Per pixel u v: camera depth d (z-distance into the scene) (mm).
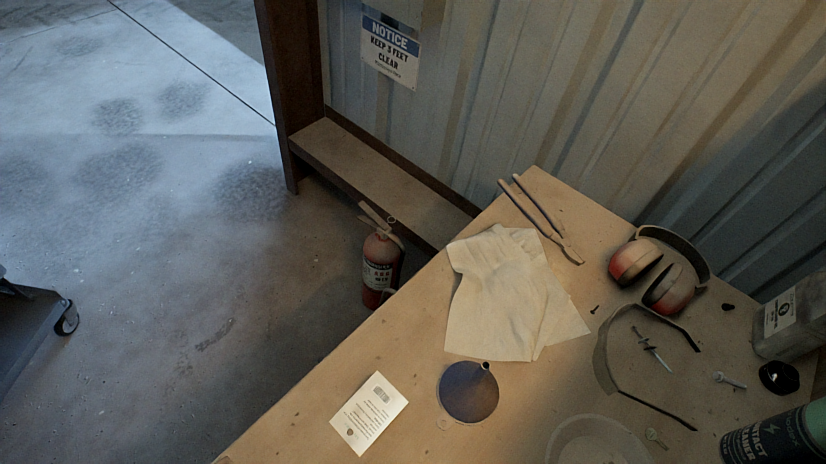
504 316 676
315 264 1753
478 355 640
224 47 2682
